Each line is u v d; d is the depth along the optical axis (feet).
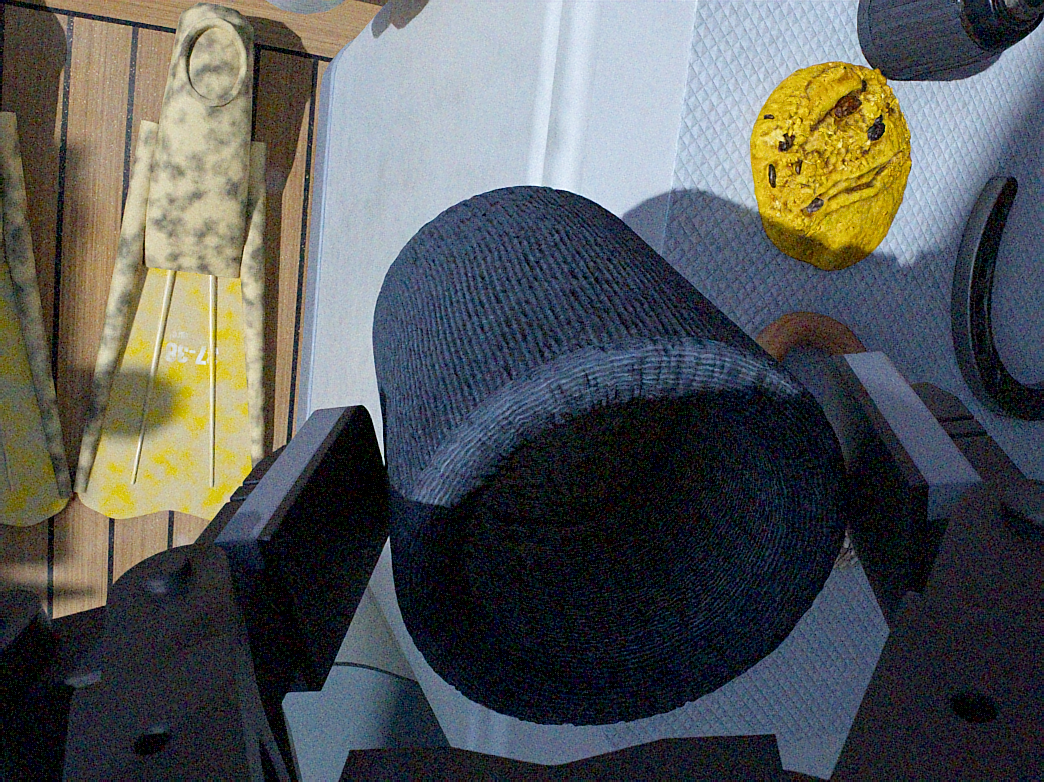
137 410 2.676
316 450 0.354
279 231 2.763
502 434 0.295
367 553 0.386
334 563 0.348
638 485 0.478
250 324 2.723
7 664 0.252
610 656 0.386
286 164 2.731
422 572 0.318
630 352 0.294
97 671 0.261
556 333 0.313
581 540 0.461
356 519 0.377
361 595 0.374
